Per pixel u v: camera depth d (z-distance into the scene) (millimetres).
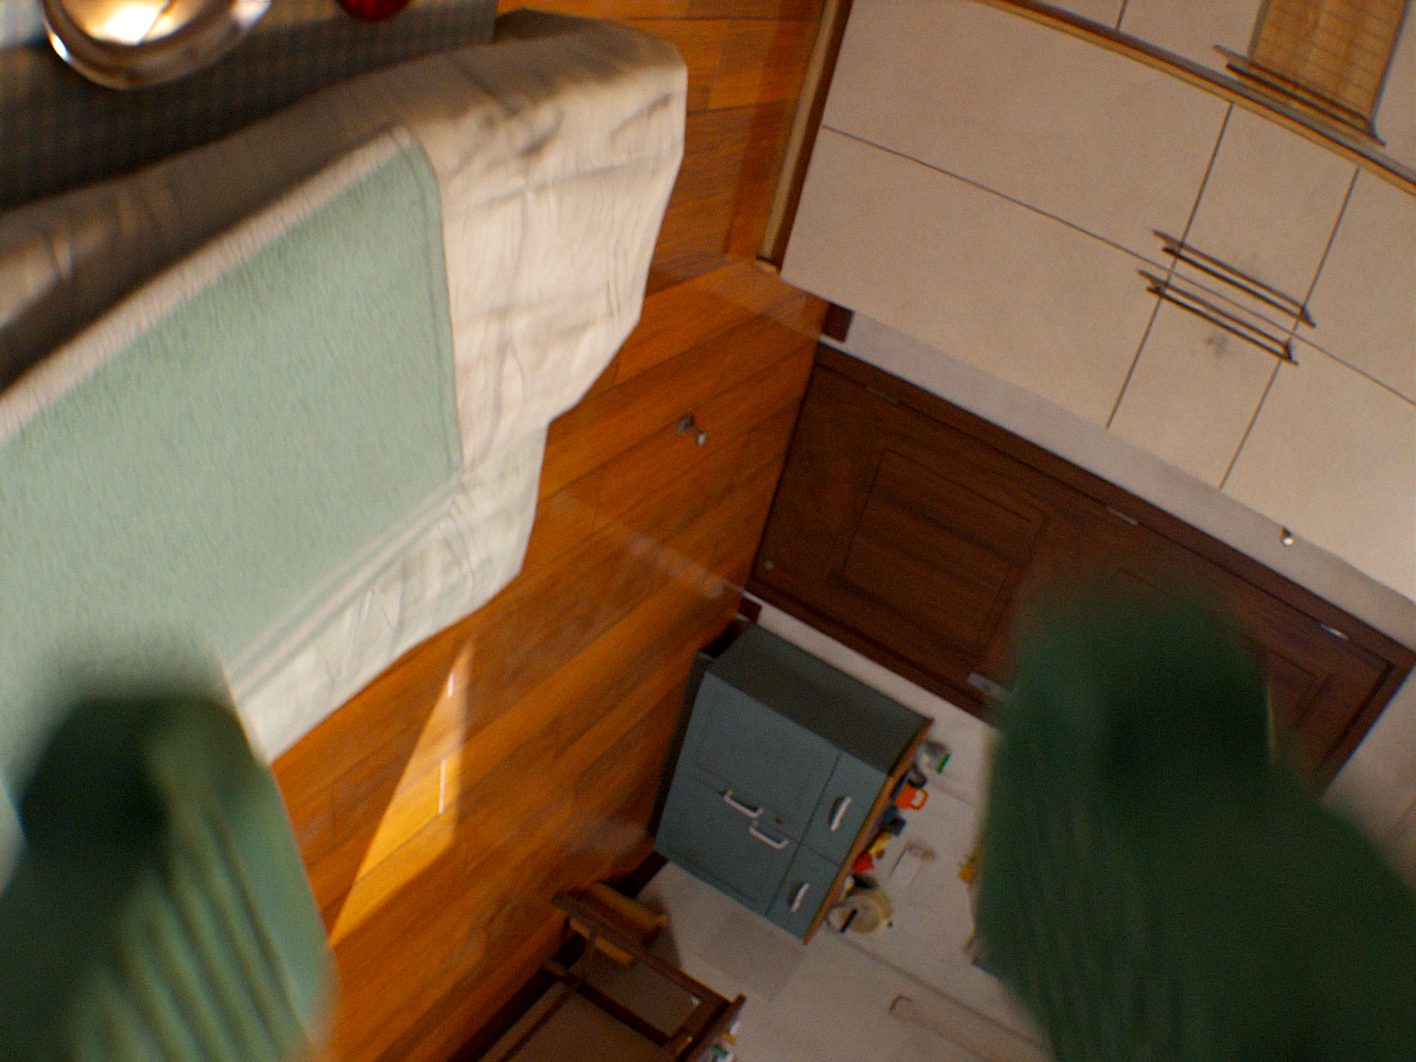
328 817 2026
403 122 479
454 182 542
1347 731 2760
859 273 2400
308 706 747
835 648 3687
